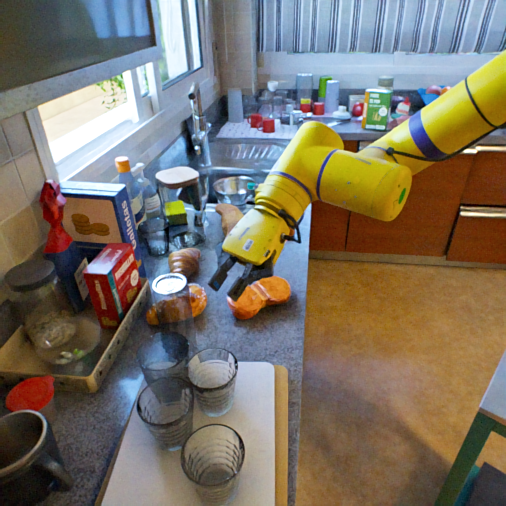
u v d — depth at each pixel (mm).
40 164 883
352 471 1448
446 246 2423
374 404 1686
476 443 837
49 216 814
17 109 334
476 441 835
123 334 821
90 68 439
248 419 646
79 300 888
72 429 662
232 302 868
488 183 2158
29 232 860
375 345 1969
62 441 643
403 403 1687
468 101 640
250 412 657
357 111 2347
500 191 2173
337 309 2200
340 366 1861
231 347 810
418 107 2515
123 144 1253
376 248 2470
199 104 1571
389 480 1417
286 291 902
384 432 1576
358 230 2409
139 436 625
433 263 2534
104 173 1157
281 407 674
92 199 867
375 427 1596
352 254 2576
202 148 1656
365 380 1791
